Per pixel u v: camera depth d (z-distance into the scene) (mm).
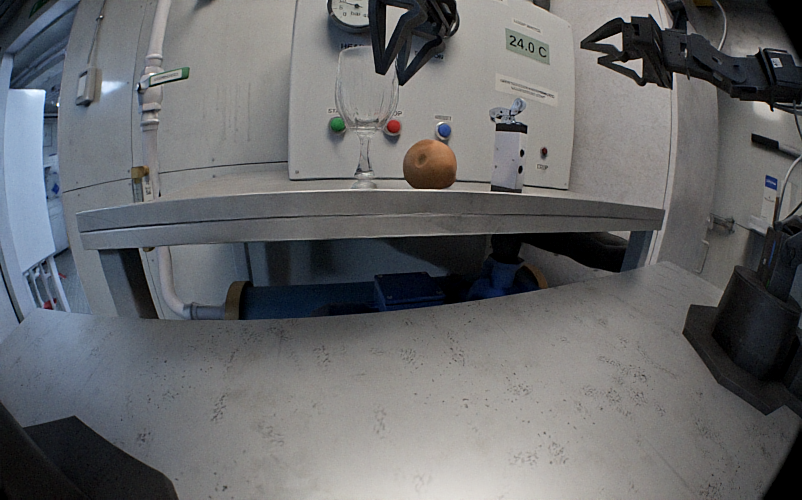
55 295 1421
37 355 92
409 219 233
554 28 425
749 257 449
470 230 249
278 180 457
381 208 225
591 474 82
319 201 212
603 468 82
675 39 125
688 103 333
